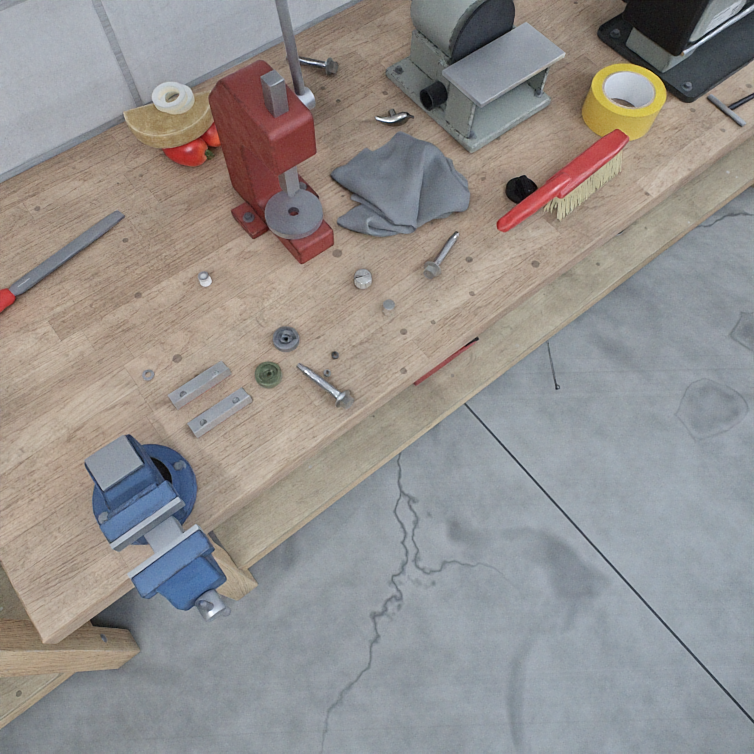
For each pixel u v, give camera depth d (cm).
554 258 91.7
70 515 75.2
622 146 93.3
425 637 153.3
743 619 156.3
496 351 157.4
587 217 94.8
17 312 86.6
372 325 86.6
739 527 165.6
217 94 76.5
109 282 88.8
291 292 88.6
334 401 81.8
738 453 174.1
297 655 151.2
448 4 92.7
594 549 162.7
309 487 142.3
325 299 88.2
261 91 72.9
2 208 93.8
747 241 203.9
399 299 88.4
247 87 72.9
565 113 103.6
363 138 100.7
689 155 100.2
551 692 148.8
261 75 73.7
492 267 90.9
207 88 104.7
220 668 149.9
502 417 177.4
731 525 165.8
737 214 208.3
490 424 176.5
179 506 65.6
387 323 86.8
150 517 63.9
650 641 153.8
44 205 94.2
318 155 99.1
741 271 199.0
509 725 145.9
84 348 84.5
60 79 90.5
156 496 64.8
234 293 88.4
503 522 165.1
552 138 101.3
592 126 101.5
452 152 99.8
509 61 94.4
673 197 178.4
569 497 168.2
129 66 95.6
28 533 74.3
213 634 152.9
